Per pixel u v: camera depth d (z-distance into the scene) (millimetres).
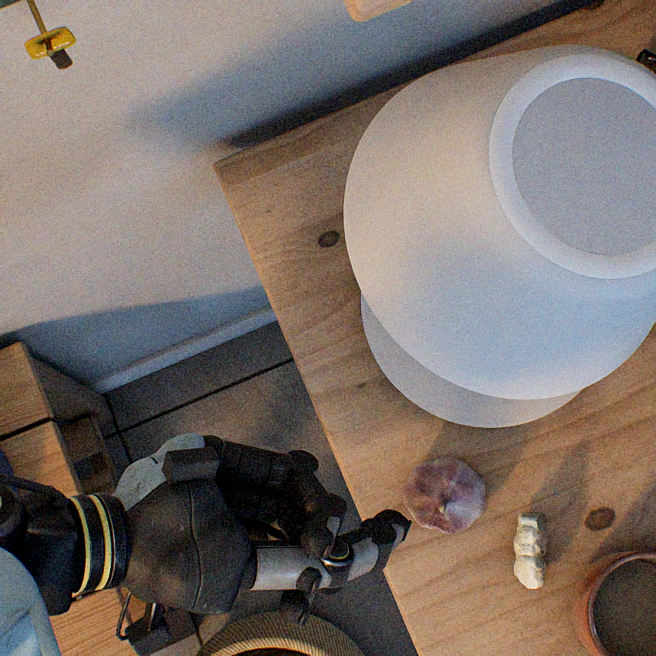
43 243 1102
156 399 1748
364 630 1693
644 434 984
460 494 941
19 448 1291
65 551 786
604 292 643
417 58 1042
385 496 983
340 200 1019
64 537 782
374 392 995
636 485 978
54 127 883
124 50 814
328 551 831
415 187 673
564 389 732
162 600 820
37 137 888
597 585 876
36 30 746
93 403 1639
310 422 1736
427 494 945
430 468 952
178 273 1368
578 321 661
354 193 720
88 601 1266
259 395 1744
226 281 1485
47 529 781
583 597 895
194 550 812
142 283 1348
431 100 695
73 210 1054
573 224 641
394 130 708
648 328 728
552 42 1033
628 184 654
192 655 1696
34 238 1081
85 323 1410
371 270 708
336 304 1007
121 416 1746
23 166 926
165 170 1051
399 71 1053
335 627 1566
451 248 658
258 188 1023
